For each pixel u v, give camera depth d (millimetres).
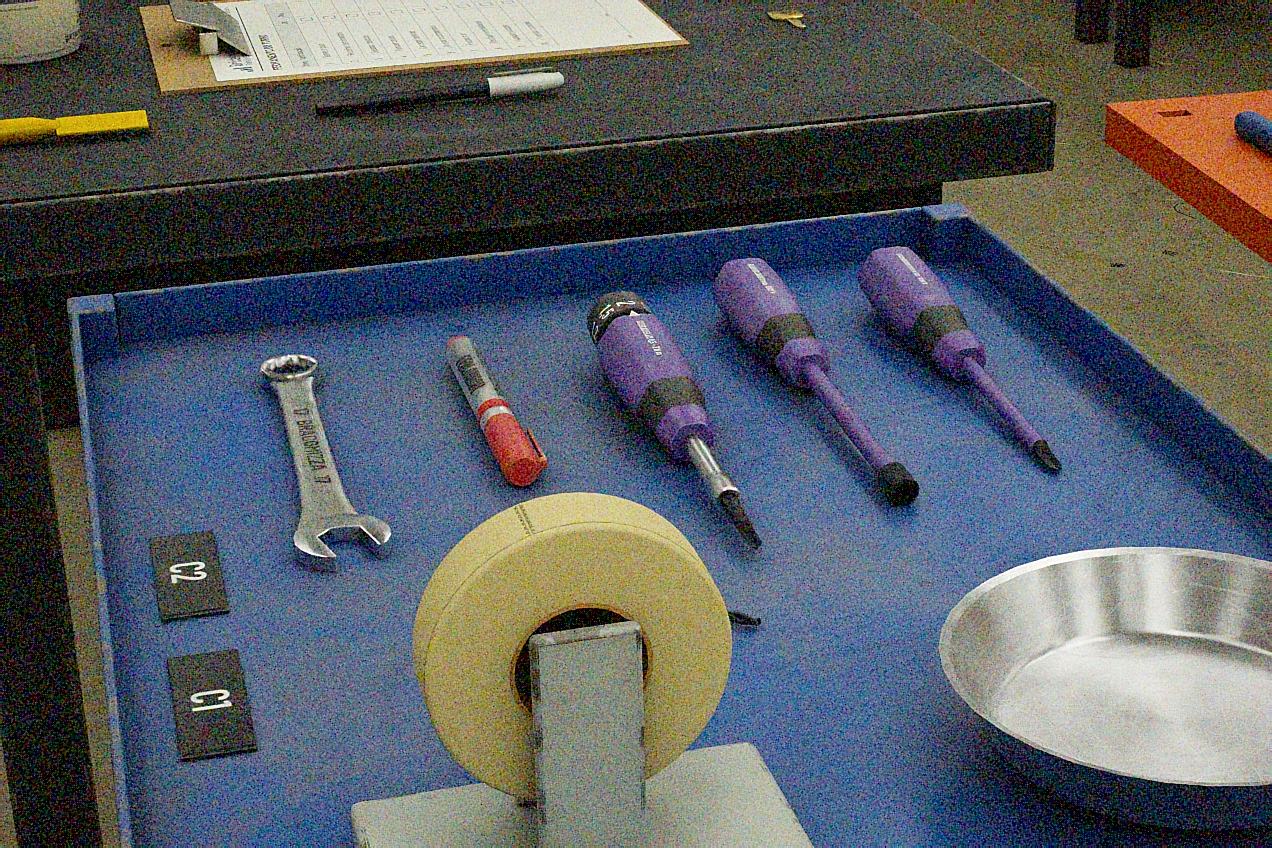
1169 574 808
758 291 1073
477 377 1023
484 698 659
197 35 1548
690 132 1325
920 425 1000
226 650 830
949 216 1177
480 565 645
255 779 754
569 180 1312
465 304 1147
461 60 1470
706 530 912
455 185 1296
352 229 1291
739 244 1172
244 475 970
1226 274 3388
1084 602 805
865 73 1429
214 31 1555
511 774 671
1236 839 708
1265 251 1169
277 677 814
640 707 662
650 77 1433
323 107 1370
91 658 2423
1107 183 3792
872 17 1558
